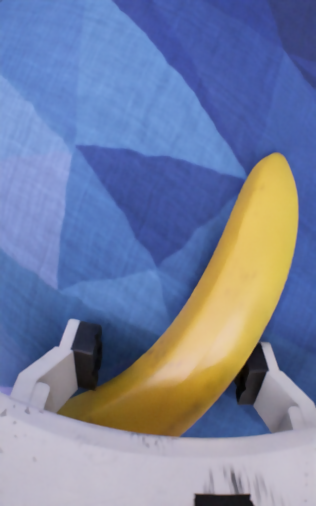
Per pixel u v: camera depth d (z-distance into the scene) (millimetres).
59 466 51
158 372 92
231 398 123
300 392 87
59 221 113
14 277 116
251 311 88
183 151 111
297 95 109
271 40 106
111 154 111
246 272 88
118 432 63
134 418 91
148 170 112
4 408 58
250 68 107
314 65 107
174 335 96
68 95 108
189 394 89
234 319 88
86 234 114
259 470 56
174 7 104
